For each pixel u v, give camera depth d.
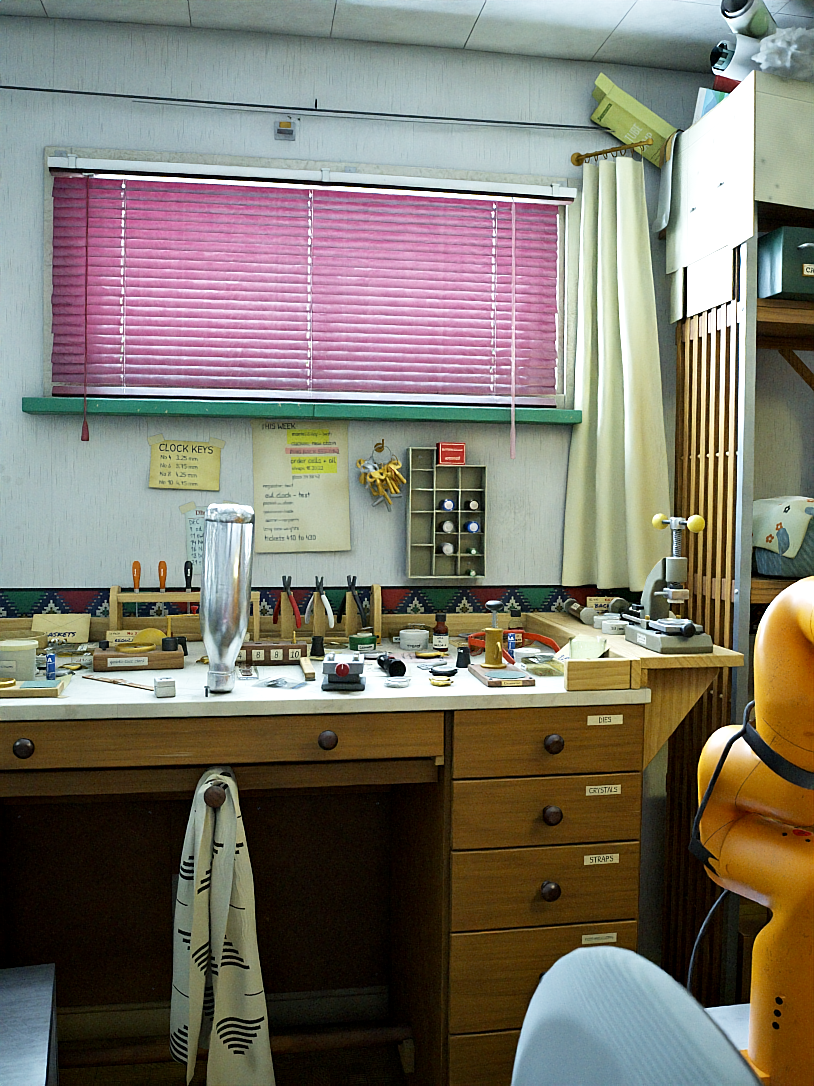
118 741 1.456
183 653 1.735
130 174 1.978
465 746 1.546
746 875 1.060
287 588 2.032
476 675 1.673
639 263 2.122
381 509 2.158
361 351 2.086
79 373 1.995
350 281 2.077
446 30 2.048
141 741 1.461
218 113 2.057
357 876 2.171
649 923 2.318
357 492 2.148
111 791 1.518
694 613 2.059
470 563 2.195
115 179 2.032
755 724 1.076
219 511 1.486
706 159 1.961
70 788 1.507
